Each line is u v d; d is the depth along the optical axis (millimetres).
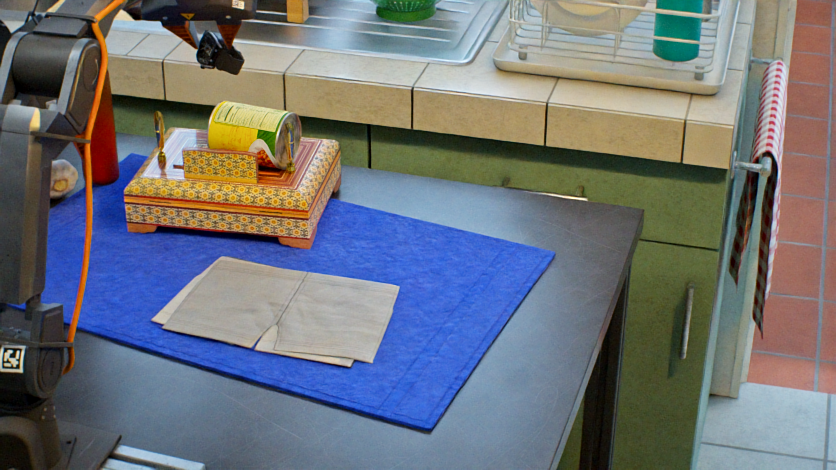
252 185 1877
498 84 2147
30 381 1340
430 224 1944
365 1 2431
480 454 1528
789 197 3737
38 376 1343
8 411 1369
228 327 1714
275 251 1880
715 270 2188
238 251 1880
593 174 2165
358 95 2166
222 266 1835
